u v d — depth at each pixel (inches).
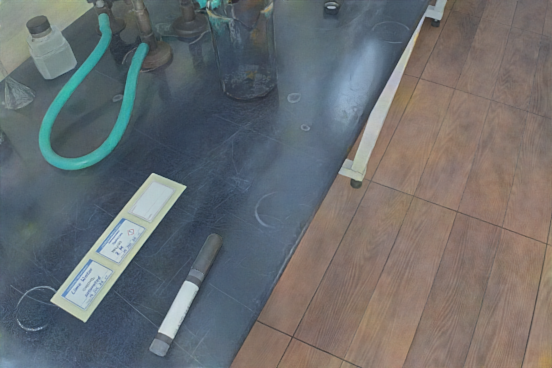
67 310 18.01
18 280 18.95
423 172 61.93
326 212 58.82
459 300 50.72
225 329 17.35
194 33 28.67
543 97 69.99
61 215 20.93
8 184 22.26
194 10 28.65
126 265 19.16
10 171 22.79
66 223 20.64
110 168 22.50
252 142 23.02
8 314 18.00
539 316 48.84
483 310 49.80
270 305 51.70
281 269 18.99
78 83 24.63
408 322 49.59
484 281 51.89
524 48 77.83
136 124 24.27
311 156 22.29
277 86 25.47
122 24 30.02
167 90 25.79
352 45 27.47
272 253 19.23
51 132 24.34
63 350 17.03
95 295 18.31
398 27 28.48
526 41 79.09
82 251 19.70
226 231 19.98
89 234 20.22
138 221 20.48
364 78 25.57
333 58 26.77
